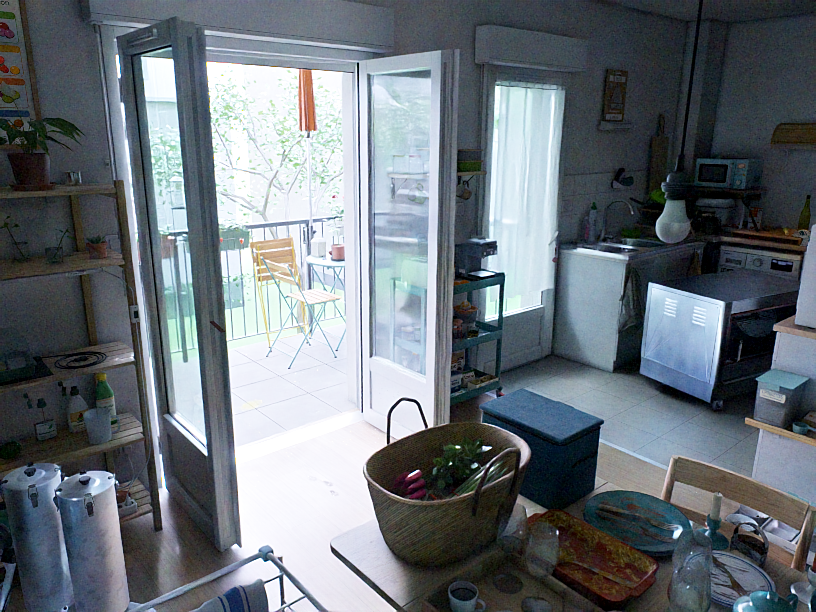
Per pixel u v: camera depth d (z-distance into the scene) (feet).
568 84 14.852
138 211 8.956
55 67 8.173
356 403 13.343
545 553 5.017
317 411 13.242
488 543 5.124
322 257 17.180
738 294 13.032
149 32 7.376
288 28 9.721
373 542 5.189
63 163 8.465
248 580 8.261
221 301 7.851
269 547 4.156
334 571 8.439
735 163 17.266
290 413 13.140
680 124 18.391
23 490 6.040
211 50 9.577
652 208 17.317
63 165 8.470
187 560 8.637
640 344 15.960
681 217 3.752
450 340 10.714
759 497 5.567
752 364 13.347
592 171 16.313
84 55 8.356
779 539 8.840
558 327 16.474
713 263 19.121
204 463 8.648
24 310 8.537
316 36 10.054
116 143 8.825
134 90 8.502
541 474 5.621
